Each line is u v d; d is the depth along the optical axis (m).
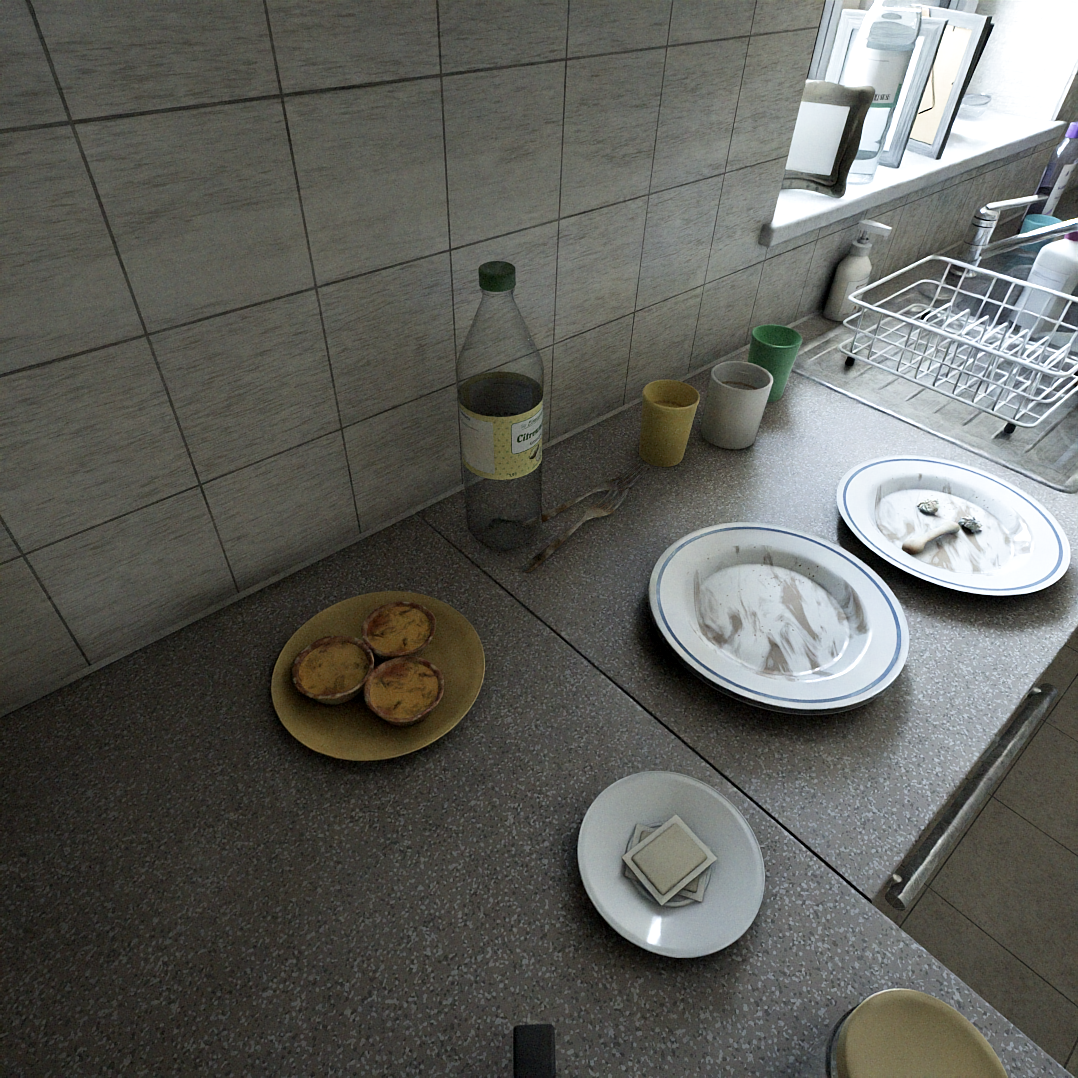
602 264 0.892
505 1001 0.502
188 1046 0.478
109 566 0.660
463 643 0.722
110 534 0.645
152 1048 0.477
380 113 0.613
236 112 0.540
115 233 0.528
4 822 0.587
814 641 0.733
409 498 0.877
